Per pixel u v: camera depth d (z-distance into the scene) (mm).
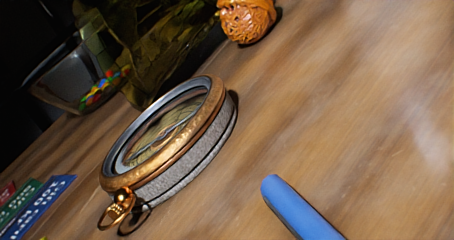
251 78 312
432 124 172
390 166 170
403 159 168
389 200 158
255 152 237
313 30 306
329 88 238
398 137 179
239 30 345
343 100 222
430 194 149
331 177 186
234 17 343
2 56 1027
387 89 206
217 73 361
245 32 344
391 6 262
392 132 183
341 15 296
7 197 474
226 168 243
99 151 402
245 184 221
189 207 237
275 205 181
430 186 152
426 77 195
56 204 369
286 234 178
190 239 215
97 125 470
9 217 417
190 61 432
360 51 246
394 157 172
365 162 180
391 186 162
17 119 1035
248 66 331
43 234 338
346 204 169
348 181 178
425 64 202
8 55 1034
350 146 193
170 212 246
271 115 256
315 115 227
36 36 1071
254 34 346
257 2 338
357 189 172
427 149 165
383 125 189
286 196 177
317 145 208
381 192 163
